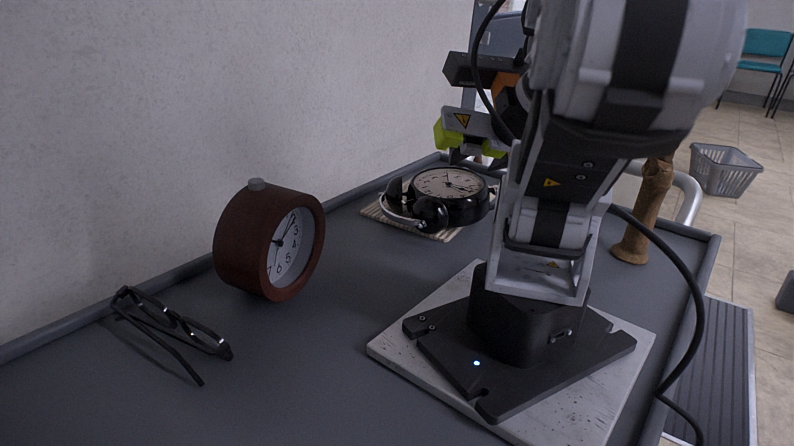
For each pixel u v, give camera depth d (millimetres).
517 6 2213
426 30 1095
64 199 548
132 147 596
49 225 543
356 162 1016
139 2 553
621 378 428
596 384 419
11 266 523
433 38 1132
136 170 609
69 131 531
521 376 409
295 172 863
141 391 395
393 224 669
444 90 1259
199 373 416
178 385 403
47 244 547
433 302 504
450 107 509
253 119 745
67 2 494
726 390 1664
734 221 2865
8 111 480
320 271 561
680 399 1613
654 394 397
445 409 400
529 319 393
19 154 498
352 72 915
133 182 611
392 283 550
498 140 513
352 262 582
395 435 375
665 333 506
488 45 1464
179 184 668
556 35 212
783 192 3325
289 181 856
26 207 518
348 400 401
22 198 512
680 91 195
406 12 1007
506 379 404
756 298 2175
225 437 364
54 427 362
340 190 997
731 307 2093
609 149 228
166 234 674
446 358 421
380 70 990
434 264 591
